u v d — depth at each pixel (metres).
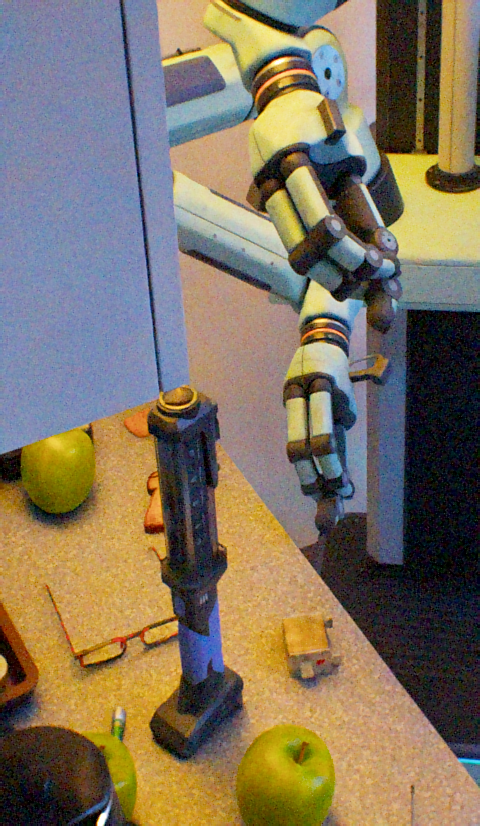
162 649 1.368
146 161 0.652
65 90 0.613
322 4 1.195
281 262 1.528
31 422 0.689
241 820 1.193
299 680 1.322
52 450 1.498
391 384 2.193
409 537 2.357
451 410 2.200
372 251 1.074
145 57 0.626
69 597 1.438
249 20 1.140
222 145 2.196
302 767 1.125
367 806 1.197
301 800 1.110
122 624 1.400
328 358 1.475
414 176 1.908
